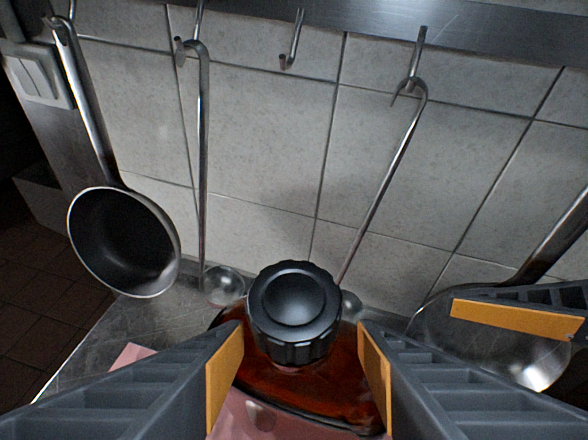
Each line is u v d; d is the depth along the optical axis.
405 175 0.419
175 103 0.447
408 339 0.100
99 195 0.478
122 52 0.420
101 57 0.433
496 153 0.370
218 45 0.381
